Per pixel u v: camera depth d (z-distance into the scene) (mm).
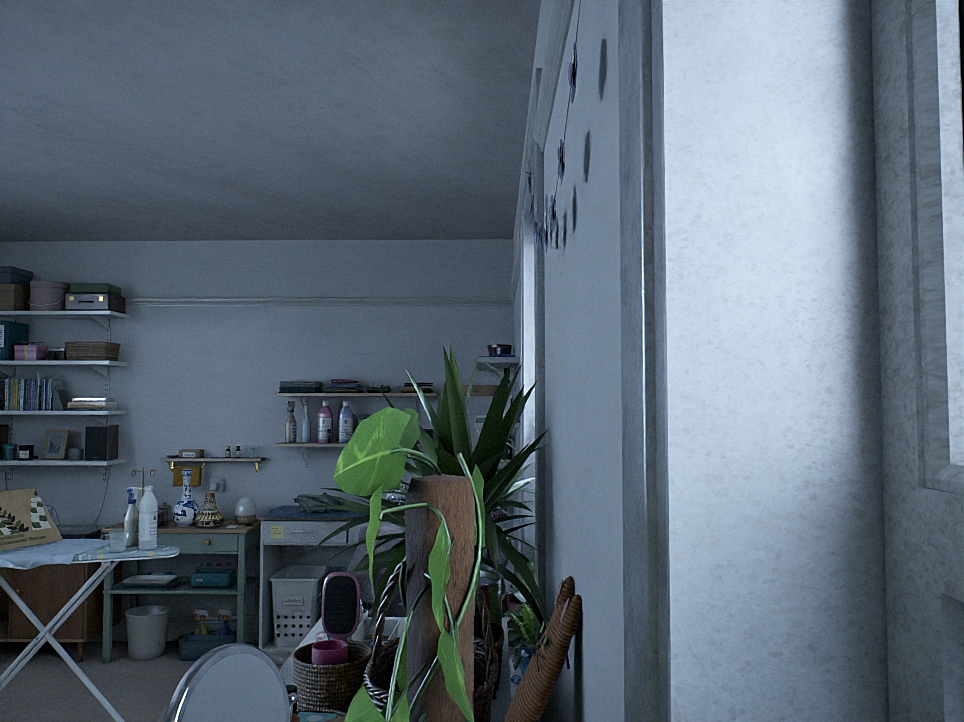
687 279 494
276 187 3699
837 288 491
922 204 442
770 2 502
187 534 4429
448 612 469
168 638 4789
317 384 4692
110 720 3618
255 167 3380
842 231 493
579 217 1086
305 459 4844
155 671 4271
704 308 492
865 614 480
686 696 480
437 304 4872
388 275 4896
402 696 449
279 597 4423
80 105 2669
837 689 478
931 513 428
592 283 943
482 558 1724
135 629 4447
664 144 498
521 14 2037
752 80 499
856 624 480
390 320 4881
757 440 487
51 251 4953
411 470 1732
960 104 432
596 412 907
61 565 4402
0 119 2802
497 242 4892
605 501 834
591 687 955
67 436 4778
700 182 497
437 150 3148
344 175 3500
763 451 487
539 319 1833
